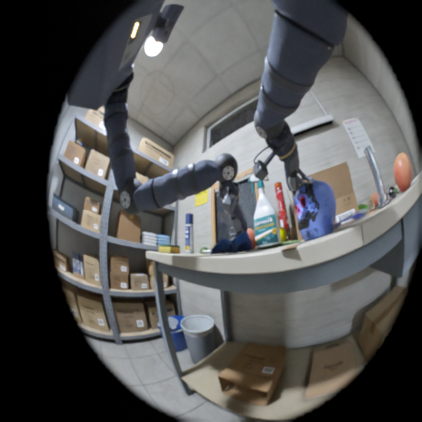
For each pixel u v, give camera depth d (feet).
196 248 3.634
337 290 1.405
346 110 1.838
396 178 0.236
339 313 1.184
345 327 0.930
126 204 0.767
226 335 2.174
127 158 0.781
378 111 1.039
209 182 0.976
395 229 0.190
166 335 1.057
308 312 1.610
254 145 3.271
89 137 1.571
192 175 0.919
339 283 1.426
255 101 4.113
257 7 1.253
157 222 4.958
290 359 1.111
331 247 0.395
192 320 2.550
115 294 1.563
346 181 1.146
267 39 2.372
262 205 1.525
